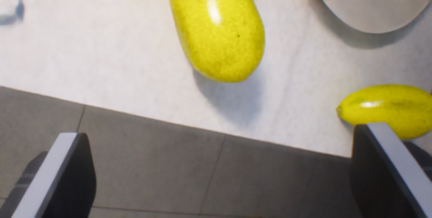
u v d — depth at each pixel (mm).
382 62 400
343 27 363
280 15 324
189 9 235
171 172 1453
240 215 1651
